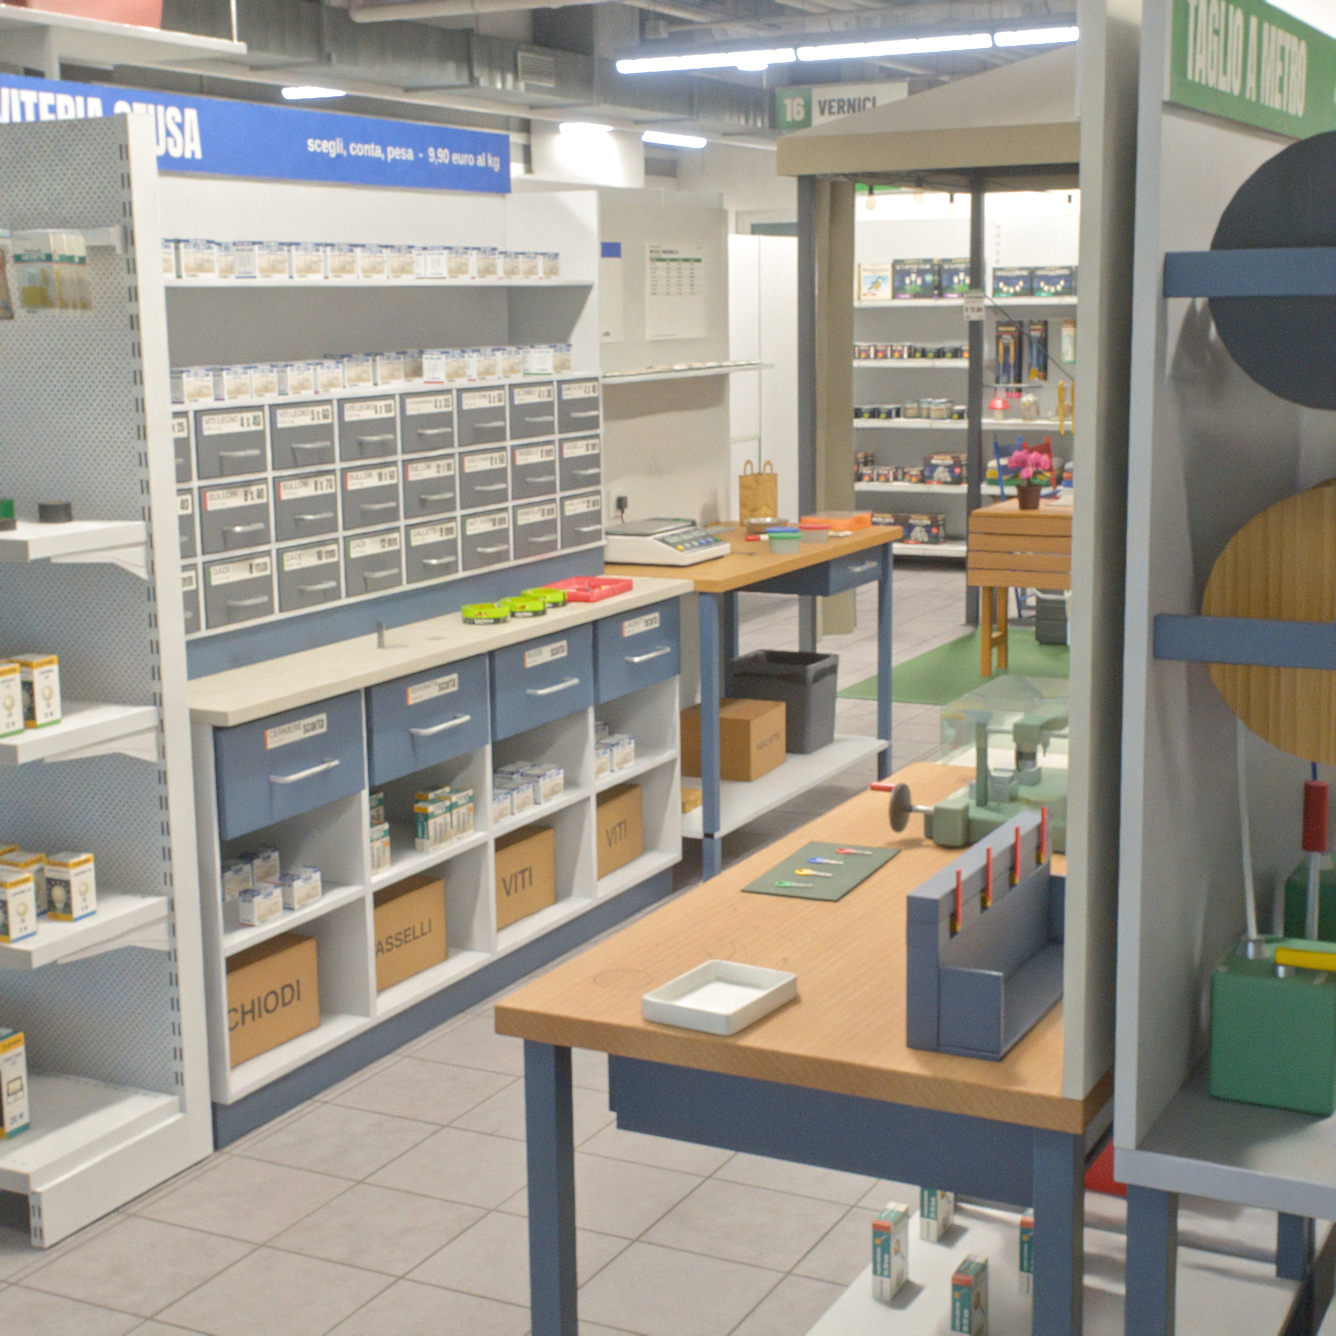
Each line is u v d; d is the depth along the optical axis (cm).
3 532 374.8
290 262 457.2
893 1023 218.8
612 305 639.9
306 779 430.7
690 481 695.9
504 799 508.3
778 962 239.2
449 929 508.6
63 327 391.7
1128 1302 199.8
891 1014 221.5
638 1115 233.2
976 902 218.0
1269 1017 203.9
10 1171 376.2
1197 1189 193.8
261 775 417.4
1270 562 194.9
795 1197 394.5
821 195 851.3
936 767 335.8
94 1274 368.6
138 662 396.9
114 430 390.2
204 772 406.7
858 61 2119.1
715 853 591.5
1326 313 182.9
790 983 225.6
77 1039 420.3
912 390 1301.7
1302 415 244.5
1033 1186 212.8
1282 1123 201.8
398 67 1410.8
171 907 403.0
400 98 1515.1
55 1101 407.9
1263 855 241.6
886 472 1274.5
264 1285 363.1
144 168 381.2
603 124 1779.5
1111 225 186.2
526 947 524.5
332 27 1344.0
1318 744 195.7
